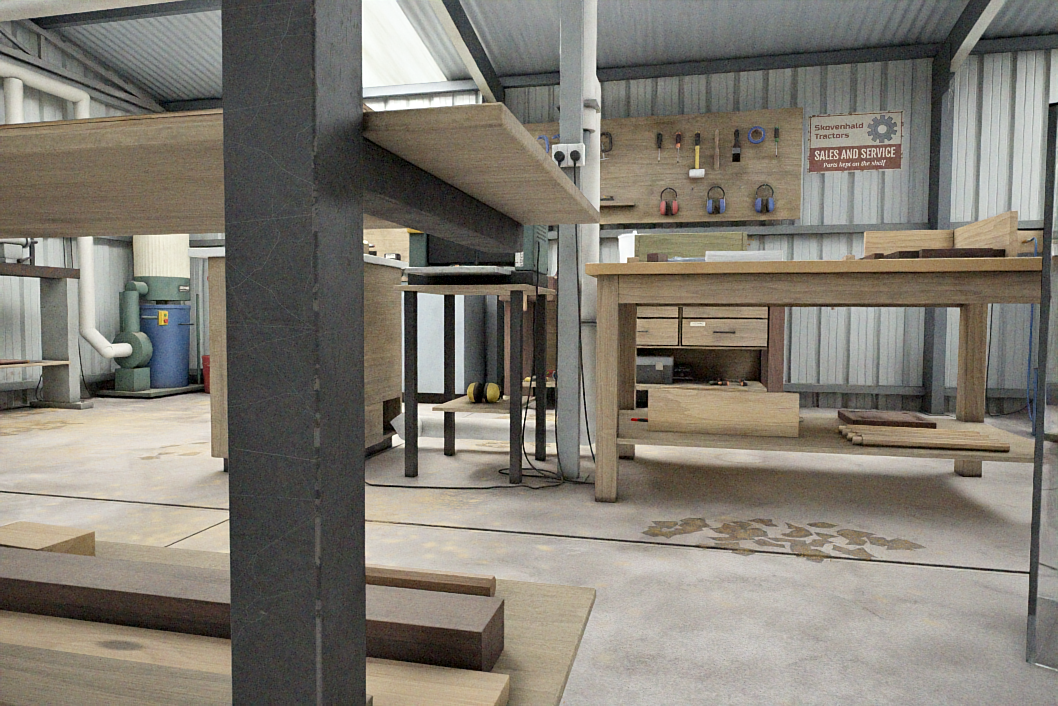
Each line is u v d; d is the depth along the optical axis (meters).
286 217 0.326
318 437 0.329
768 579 1.662
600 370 2.330
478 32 4.697
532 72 5.182
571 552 1.845
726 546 1.901
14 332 4.701
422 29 4.702
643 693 1.155
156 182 0.517
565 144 2.563
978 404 2.735
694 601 1.531
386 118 0.371
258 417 0.334
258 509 0.337
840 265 2.111
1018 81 4.496
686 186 4.908
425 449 3.264
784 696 1.148
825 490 2.526
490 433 3.180
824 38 4.591
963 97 4.573
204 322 6.010
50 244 4.953
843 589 1.603
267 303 0.330
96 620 0.627
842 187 4.767
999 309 4.581
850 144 4.740
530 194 0.559
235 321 0.335
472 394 2.775
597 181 3.040
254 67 0.326
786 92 4.821
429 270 2.501
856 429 2.357
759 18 4.400
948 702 1.133
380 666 0.540
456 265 2.570
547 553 1.837
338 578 0.349
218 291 2.717
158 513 2.187
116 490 2.471
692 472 2.809
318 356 0.327
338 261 0.344
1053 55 4.445
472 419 3.231
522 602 0.709
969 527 2.087
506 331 4.663
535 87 5.226
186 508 2.246
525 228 2.648
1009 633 1.383
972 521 2.149
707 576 1.679
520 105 5.257
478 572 1.697
